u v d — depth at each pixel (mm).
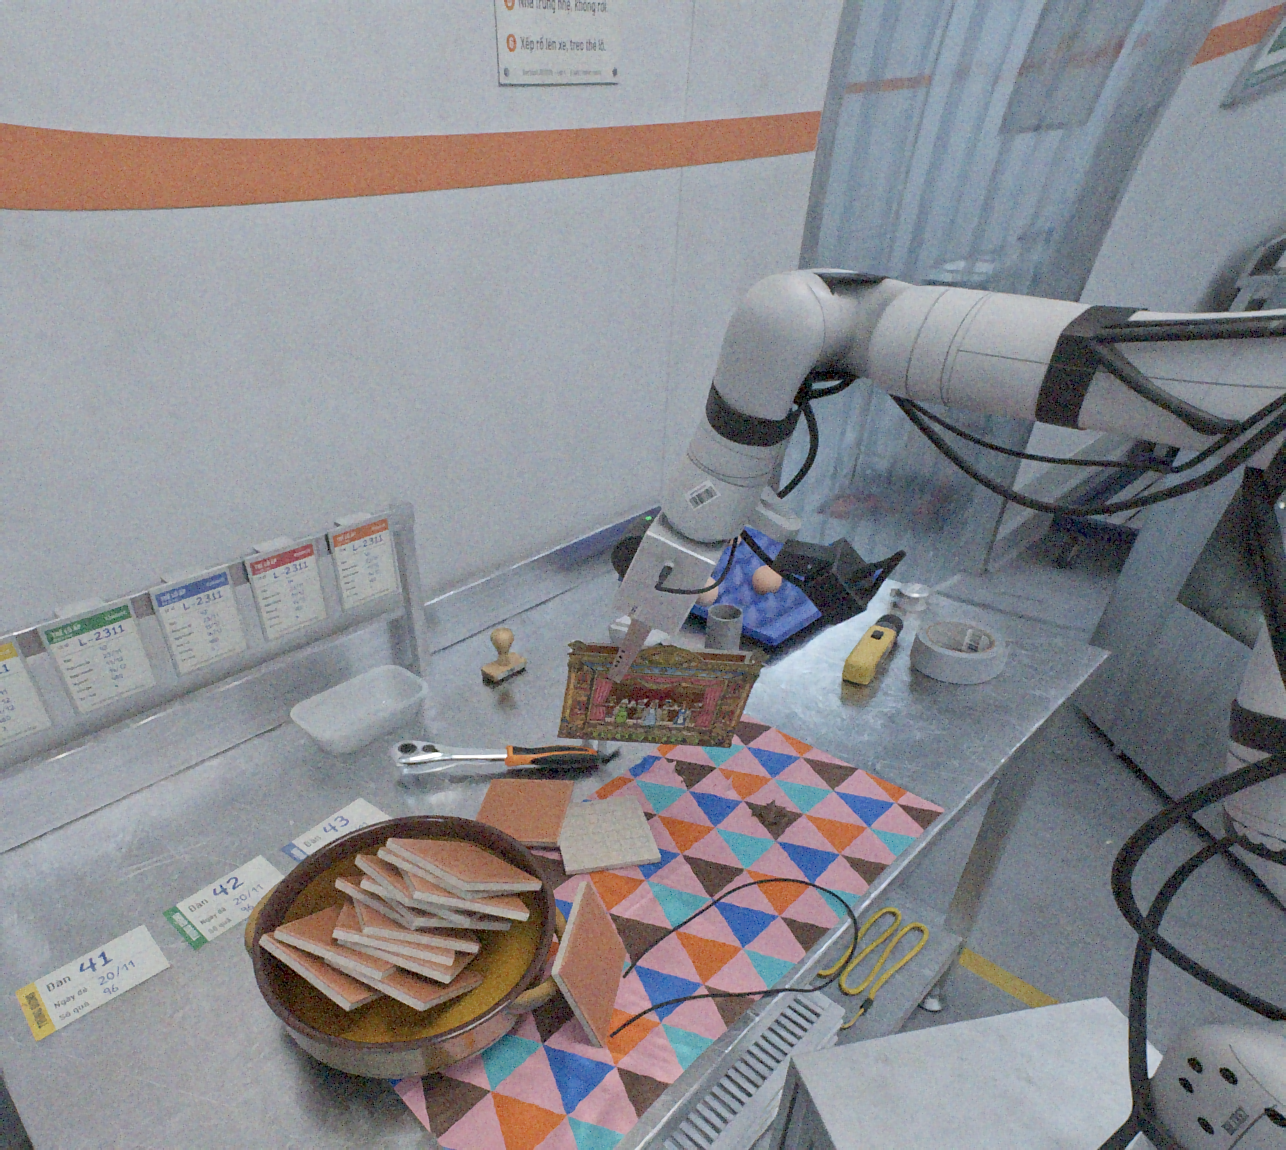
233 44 853
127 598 841
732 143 1366
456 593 1220
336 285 1009
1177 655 2091
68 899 866
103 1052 729
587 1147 655
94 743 937
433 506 1246
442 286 1107
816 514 3732
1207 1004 1738
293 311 986
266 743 1069
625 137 1214
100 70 797
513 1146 656
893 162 5727
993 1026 890
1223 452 456
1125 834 2108
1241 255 3642
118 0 794
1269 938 1872
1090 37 12260
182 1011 758
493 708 1125
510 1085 695
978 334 513
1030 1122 813
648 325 1405
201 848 921
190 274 897
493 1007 655
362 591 1039
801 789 985
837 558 692
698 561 697
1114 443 3724
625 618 1238
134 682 886
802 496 3903
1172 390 459
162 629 881
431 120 1010
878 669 1192
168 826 950
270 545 936
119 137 817
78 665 837
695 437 668
